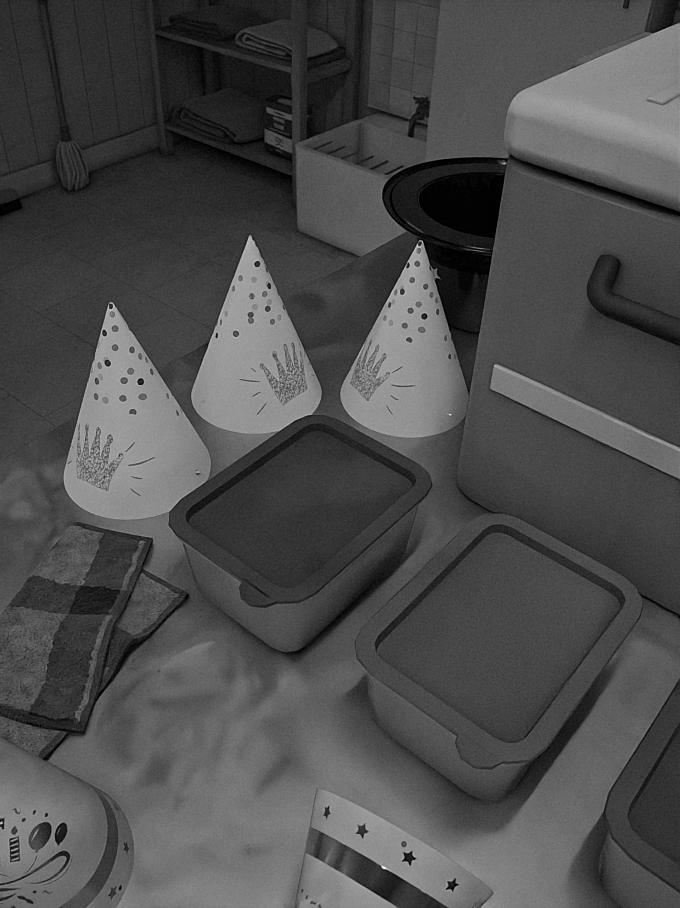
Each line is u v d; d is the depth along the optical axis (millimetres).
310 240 3089
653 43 651
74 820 470
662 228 526
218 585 690
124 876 506
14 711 579
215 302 2741
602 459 648
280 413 836
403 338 806
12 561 702
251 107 3509
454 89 2418
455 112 2454
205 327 2627
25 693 594
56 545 696
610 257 554
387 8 2982
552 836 539
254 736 587
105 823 501
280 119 3213
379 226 2865
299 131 3094
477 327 977
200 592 683
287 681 622
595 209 550
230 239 3078
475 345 968
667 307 551
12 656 615
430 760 577
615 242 552
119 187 3397
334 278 1075
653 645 656
